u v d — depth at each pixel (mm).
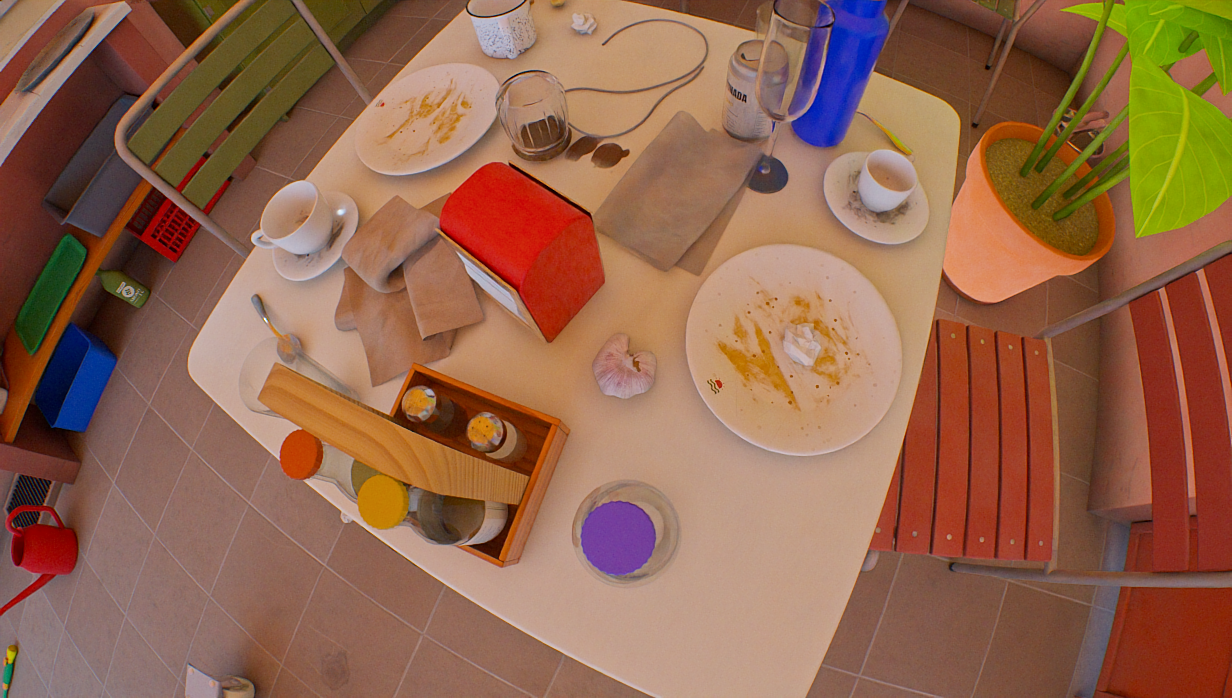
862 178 476
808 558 384
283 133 1697
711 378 430
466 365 469
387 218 504
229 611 1012
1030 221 930
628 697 935
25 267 1084
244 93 744
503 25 574
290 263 516
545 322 433
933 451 684
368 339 478
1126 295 582
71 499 1132
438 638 999
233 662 955
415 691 947
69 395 1146
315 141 1652
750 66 451
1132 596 803
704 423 435
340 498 422
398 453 217
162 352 1340
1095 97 749
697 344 442
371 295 488
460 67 615
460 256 416
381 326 477
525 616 378
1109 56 1319
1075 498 1009
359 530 1104
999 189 967
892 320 438
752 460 420
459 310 476
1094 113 1133
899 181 488
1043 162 950
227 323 506
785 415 419
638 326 474
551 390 455
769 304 465
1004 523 628
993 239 996
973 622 929
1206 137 414
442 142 573
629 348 466
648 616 374
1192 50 433
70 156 1144
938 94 1575
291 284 520
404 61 1794
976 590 958
